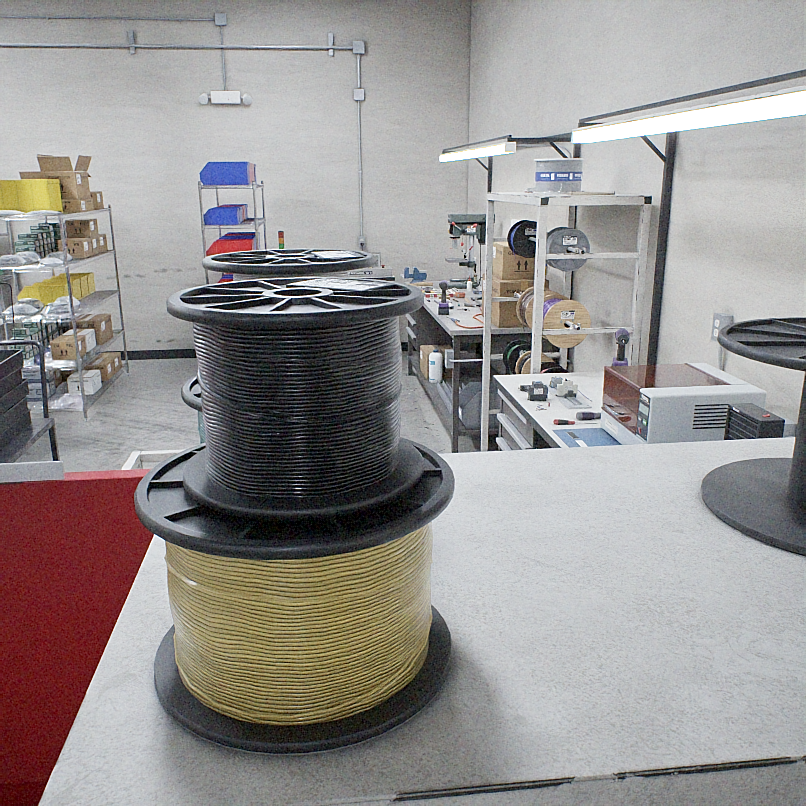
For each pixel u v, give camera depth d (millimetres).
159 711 503
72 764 458
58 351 6109
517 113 6074
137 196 7715
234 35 7407
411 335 6876
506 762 456
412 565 490
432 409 6319
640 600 629
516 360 4735
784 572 672
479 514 793
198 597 471
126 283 7939
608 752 463
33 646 1151
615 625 595
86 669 1175
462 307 5756
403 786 439
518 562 693
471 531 755
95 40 7285
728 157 3065
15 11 7144
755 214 2896
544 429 2957
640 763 455
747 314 2975
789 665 544
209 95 7530
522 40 5857
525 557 702
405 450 549
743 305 3000
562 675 536
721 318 3077
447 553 711
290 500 465
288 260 713
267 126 7669
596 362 4586
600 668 543
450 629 591
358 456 473
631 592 642
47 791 437
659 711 499
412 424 5937
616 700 509
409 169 7939
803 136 2599
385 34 7556
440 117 7831
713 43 3143
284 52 7498
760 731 480
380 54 7601
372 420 475
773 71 2750
